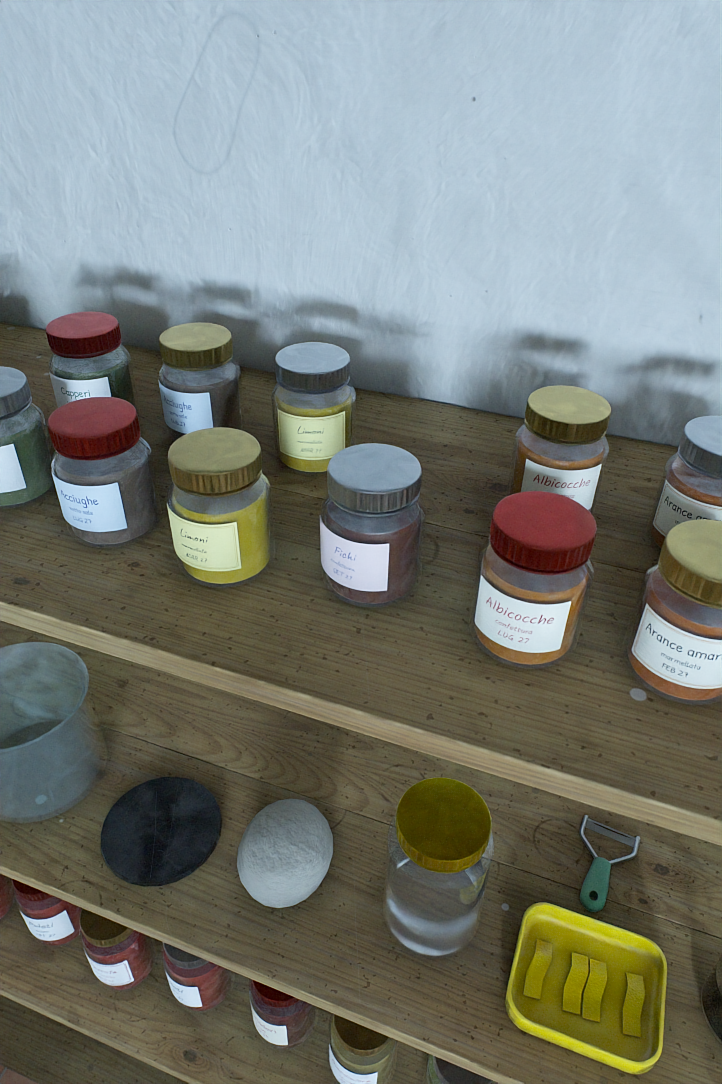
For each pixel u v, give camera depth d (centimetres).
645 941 76.8
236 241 76.3
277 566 57.5
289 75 65.7
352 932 79.4
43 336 89.5
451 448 71.2
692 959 77.8
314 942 78.5
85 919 108.3
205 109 69.9
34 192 81.3
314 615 53.4
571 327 69.6
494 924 80.2
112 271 83.5
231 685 49.9
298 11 62.7
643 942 77.1
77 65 71.8
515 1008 71.7
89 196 79.2
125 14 67.7
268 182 71.7
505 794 92.5
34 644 110.7
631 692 48.4
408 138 65.2
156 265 81.1
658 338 67.5
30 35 71.8
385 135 65.7
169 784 91.8
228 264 78.1
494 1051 71.1
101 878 83.5
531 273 68.2
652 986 75.3
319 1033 111.0
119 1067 144.9
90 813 89.6
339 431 65.0
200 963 104.8
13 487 61.2
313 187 70.5
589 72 58.1
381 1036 97.3
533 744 45.1
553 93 59.7
